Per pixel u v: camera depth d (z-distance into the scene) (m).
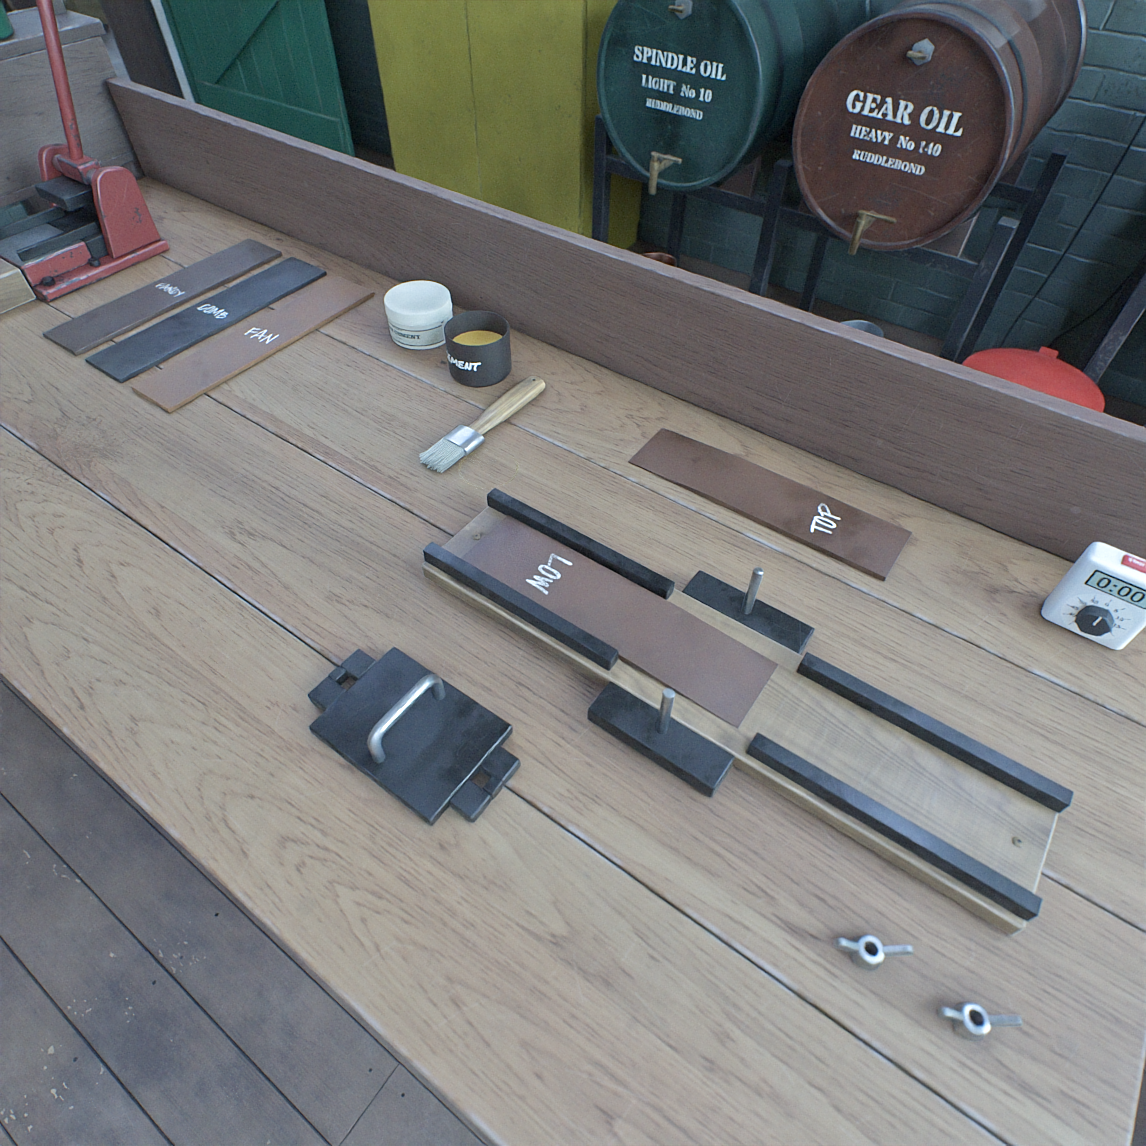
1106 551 0.634
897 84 1.555
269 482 0.805
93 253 1.078
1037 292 2.155
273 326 0.994
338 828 0.558
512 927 0.514
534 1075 0.459
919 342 2.547
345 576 0.720
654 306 0.843
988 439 0.711
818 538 0.749
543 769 0.591
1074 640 0.679
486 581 0.673
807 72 1.880
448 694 0.621
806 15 1.812
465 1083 0.456
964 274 1.788
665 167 1.936
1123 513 0.679
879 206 1.723
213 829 0.557
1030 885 0.519
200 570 0.723
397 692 0.622
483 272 0.970
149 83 3.826
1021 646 0.674
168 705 0.625
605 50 1.870
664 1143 0.438
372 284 1.081
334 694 0.620
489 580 0.673
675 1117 0.446
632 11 1.776
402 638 0.672
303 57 2.911
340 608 0.694
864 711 0.607
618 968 0.498
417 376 0.936
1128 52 1.851
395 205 0.989
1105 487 0.674
